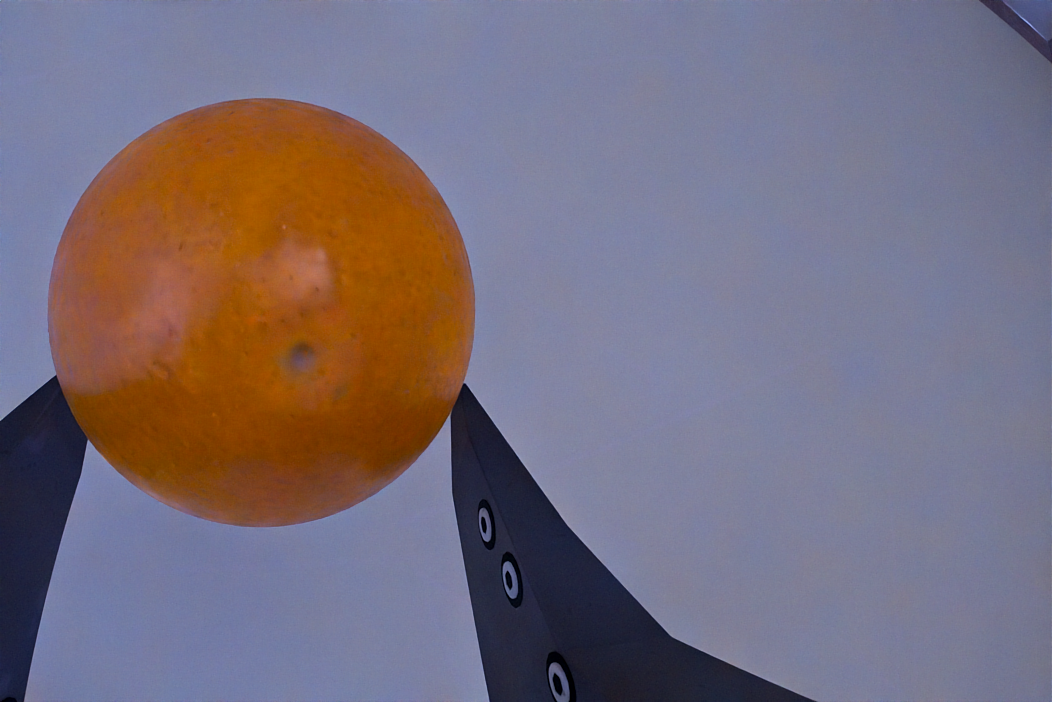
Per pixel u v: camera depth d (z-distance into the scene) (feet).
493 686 0.302
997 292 1.079
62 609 0.568
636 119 0.906
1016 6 1.466
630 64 0.930
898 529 0.878
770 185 0.950
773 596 0.795
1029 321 1.098
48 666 0.547
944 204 1.083
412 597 0.679
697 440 0.814
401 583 0.679
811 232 0.953
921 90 1.156
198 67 0.747
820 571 0.823
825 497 0.851
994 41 1.357
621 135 0.892
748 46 1.018
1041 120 1.337
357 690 0.638
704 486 0.802
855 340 0.930
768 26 1.049
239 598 0.629
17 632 0.235
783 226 0.938
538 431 0.760
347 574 0.666
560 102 0.877
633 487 0.776
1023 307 1.100
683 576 0.767
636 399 0.804
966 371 0.998
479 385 0.754
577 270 0.822
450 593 0.690
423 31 0.846
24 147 0.660
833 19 1.120
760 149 0.963
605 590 0.250
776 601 0.794
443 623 0.681
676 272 0.863
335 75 0.795
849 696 0.793
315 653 0.636
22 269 0.633
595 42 0.922
